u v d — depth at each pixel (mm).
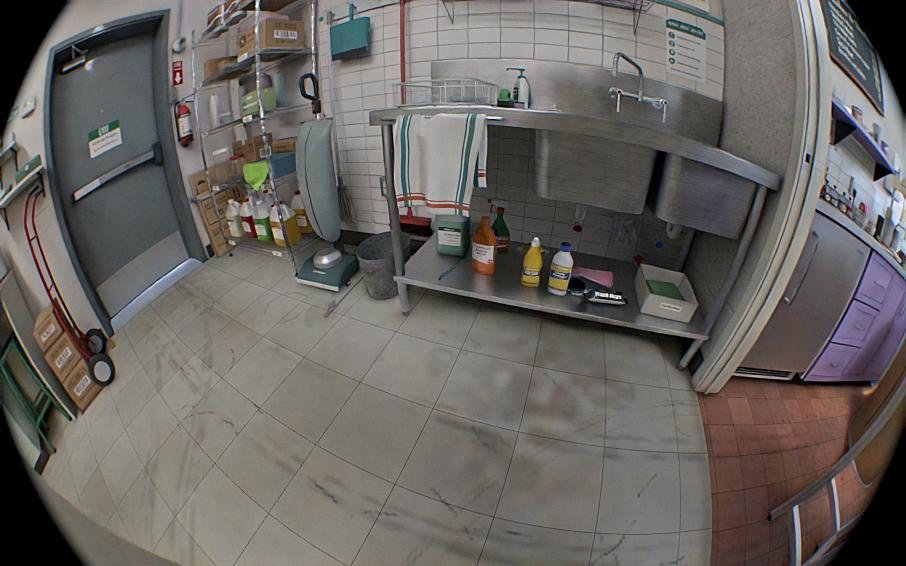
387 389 1023
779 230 514
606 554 477
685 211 736
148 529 288
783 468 439
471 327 1312
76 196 679
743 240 672
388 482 720
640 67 822
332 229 1511
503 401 980
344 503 644
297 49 1210
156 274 1557
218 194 1823
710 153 580
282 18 1047
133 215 1262
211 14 930
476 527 605
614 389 983
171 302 1385
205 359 1042
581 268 1279
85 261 856
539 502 658
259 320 1311
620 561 445
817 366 588
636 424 838
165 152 1348
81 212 763
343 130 1559
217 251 1873
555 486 696
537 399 980
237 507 540
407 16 1097
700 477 593
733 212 657
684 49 763
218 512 498
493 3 962
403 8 1030
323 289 1553
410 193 944
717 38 646
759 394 785
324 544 520
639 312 1025
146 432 623
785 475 408
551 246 1521
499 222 1328
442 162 832
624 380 1013
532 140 1274
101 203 939
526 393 1005
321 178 1326
